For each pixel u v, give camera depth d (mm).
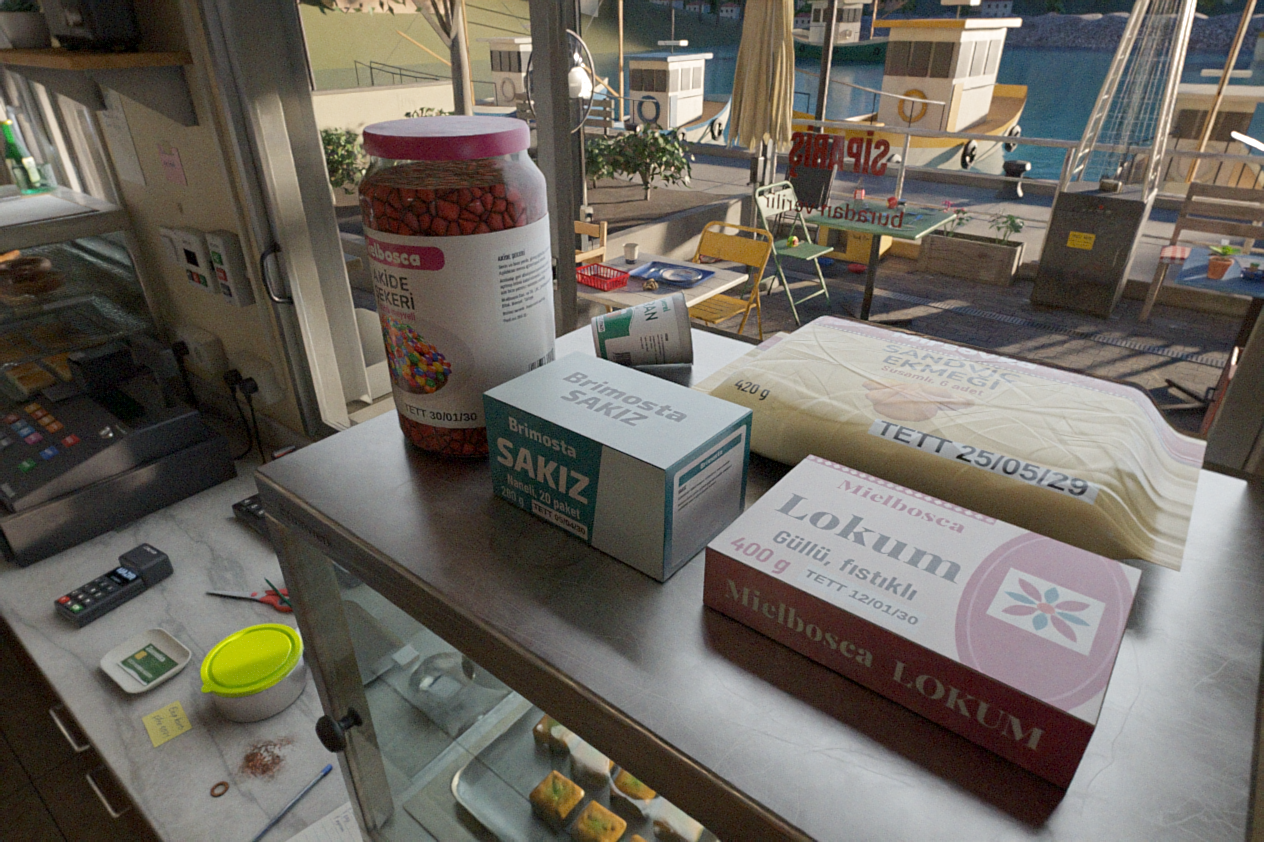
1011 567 387
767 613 394
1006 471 444
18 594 1349
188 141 1498
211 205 1544
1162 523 443
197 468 1612
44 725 2204
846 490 450
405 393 547
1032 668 327
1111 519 417
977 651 336
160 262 1850
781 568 387
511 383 496
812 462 479
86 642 1244
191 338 1796
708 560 407
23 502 1390
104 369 1681
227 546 1468
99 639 1250
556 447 455
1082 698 313
